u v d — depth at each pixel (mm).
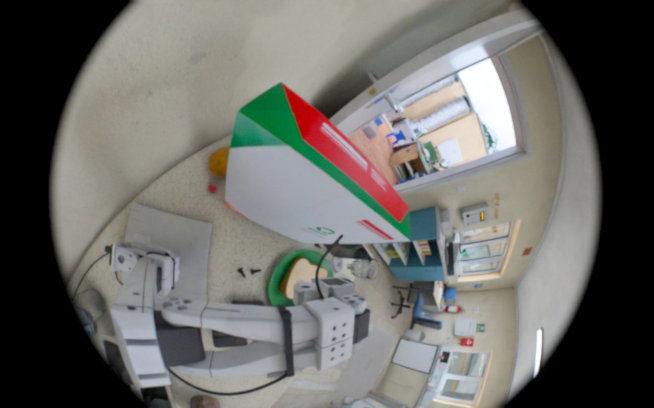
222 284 211
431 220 1288
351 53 291
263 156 86
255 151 83
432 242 1601
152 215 143
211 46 79
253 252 277
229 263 236
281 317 68
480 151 3568
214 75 126
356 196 101
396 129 4414
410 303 2116
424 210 1472
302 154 78
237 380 117
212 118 208
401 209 156
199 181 233
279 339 58
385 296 1763
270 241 311
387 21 173
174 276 110
